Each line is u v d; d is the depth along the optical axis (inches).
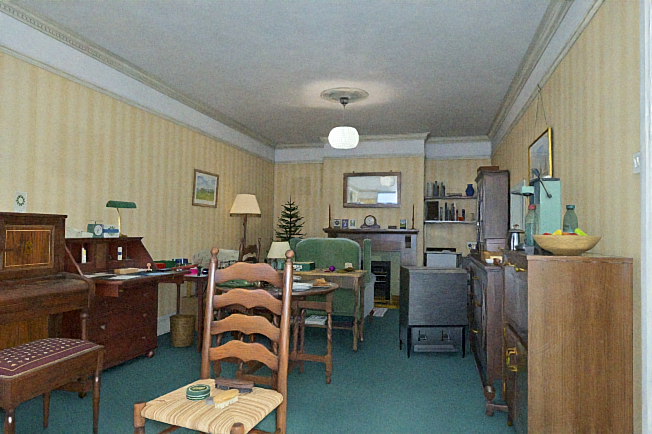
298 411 105.72
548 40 126.82
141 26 128.66
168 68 162.13
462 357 153.24
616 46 79.26
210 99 200.17
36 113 124.44
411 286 150.80
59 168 132.11
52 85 129.52
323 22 124.51
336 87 180.79
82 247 134.54
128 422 98.37
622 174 76.28
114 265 142.40
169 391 117.43
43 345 86.46
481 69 158.50
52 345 86.42
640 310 69.14
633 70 72.24
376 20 122.86
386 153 269.69
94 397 92.10
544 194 94.49
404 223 259.38
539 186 95.27
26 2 115.84
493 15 119.05
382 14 119.41
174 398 65.55
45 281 107.05
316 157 296.17
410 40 135.37
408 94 188.58
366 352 158.07
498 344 104.74
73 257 130.07
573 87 104.51
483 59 149.34
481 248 205.87
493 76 165.39
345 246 177.88
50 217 111.86
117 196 156.05
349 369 138.37
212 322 75.95
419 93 187.00
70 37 133.61
